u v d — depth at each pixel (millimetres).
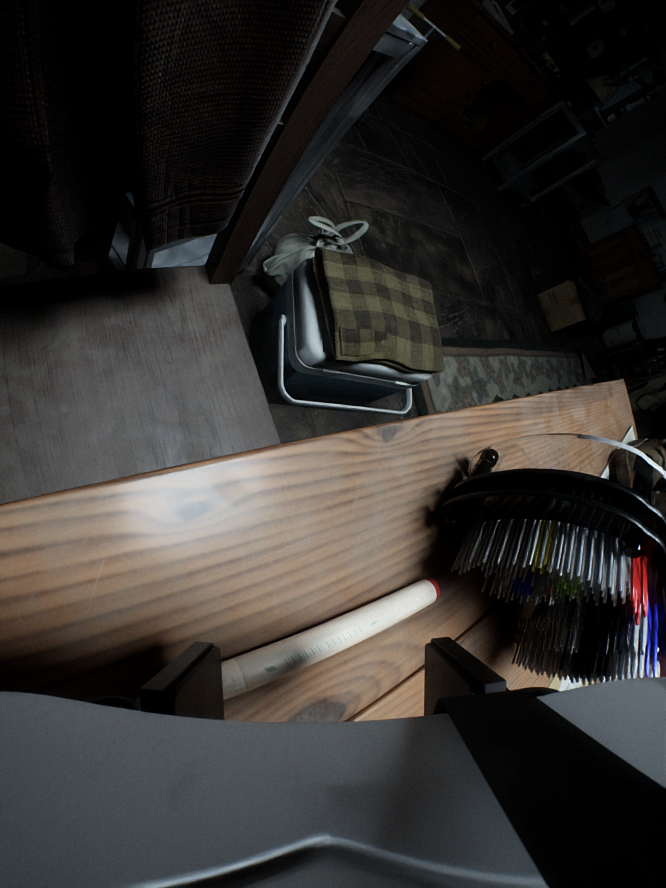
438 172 1897
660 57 1597
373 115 1650
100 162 181
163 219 262
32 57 81
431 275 1565
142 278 412
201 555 135
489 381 1646
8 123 107
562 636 163
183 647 123
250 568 145
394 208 1520
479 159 2426
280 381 762
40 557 101
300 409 1052
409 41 368
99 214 237
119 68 115
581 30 1403
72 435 346
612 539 133
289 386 858
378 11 164
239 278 1007
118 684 107
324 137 572
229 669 120
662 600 127
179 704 63
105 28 94
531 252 2509
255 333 946
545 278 2555
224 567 139
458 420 238
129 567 119
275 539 153
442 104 1908
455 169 2061
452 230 1791
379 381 861
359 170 1439
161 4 88
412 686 181
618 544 142
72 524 110
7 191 161
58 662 97
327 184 1299
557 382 2181
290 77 169
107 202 227
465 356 1564
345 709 156
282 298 800
